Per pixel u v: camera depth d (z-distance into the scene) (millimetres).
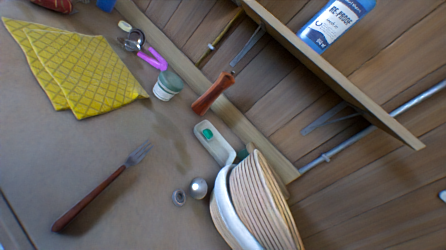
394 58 547
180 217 337
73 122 333
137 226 280
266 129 731
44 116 307
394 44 542
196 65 785
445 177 546
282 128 706
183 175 414
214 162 527
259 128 741
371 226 641
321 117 643
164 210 326
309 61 489
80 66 436
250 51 707
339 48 596
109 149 341
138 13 858
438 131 535
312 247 733
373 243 646
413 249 604
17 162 241
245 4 510
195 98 759
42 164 258
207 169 484
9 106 283
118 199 290
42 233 211
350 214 661
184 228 326
